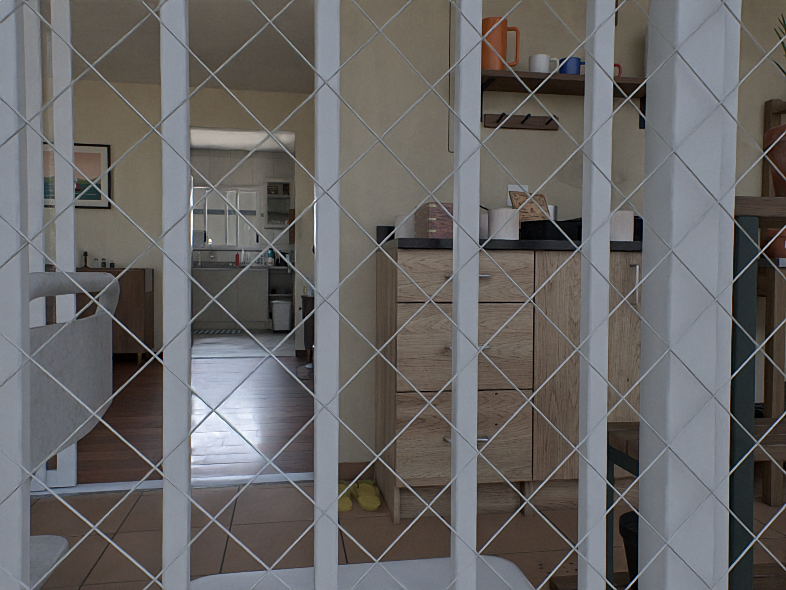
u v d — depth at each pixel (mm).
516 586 810
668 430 485
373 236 2493
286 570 848
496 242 2058
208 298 9015
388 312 2193
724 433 506
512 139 2575
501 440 2108
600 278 484
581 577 498
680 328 483
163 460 416
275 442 3061
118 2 4100
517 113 2575
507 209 2092
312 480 2501
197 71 5459
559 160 2611
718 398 504
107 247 5832
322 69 445
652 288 503
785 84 2768
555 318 2126
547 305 2120
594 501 489
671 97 480
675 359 484
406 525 2066
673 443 485
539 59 2434
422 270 2046
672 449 478
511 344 2104
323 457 453
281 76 5566
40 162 2332
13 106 414
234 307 9078
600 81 479
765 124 2743
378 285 2430
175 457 437
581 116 2620
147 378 4889
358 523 2080
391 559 1821
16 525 422
